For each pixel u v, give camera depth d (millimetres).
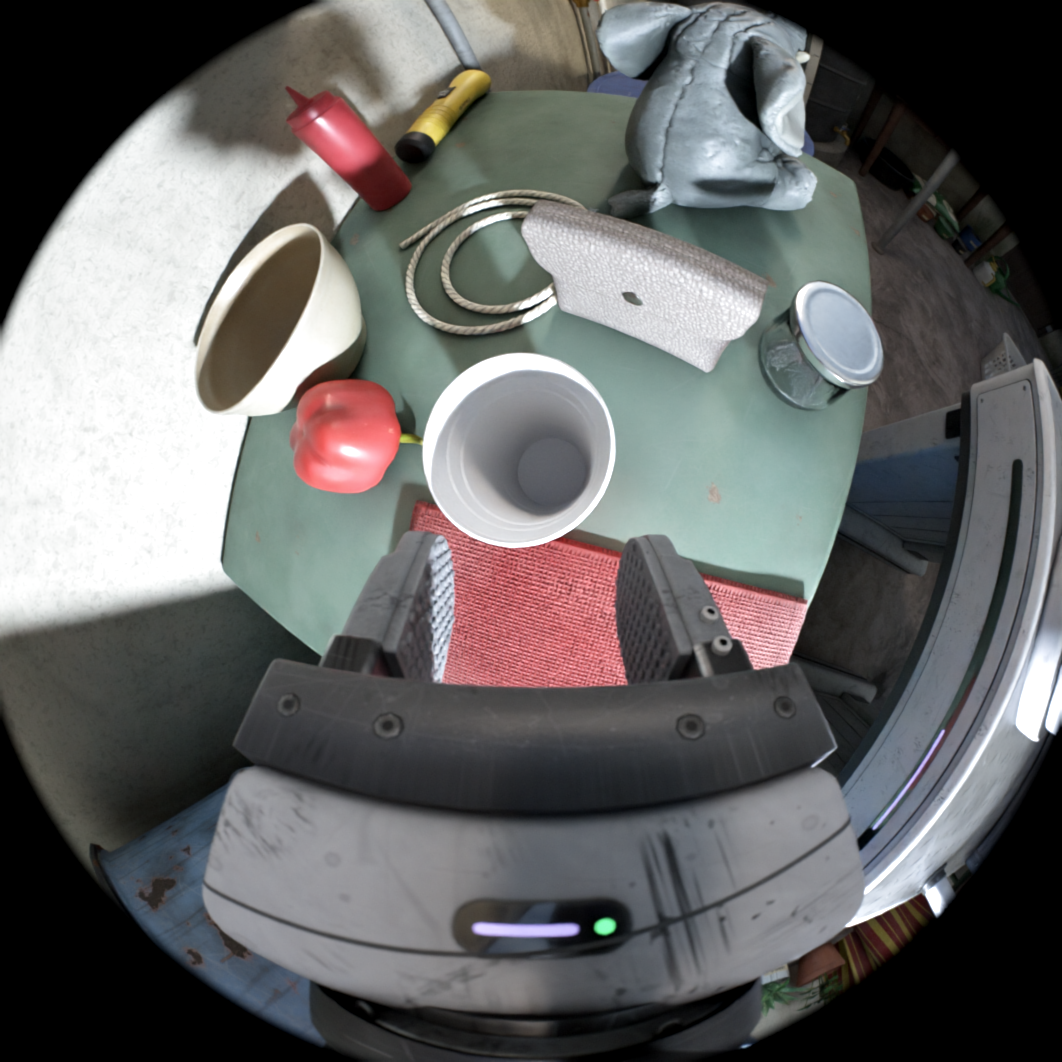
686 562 89
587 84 454
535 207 142
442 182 260
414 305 262
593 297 202
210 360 214
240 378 247
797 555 217
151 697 240
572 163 233
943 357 696
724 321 148
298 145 168
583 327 242
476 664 263
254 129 109
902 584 825
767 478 220
